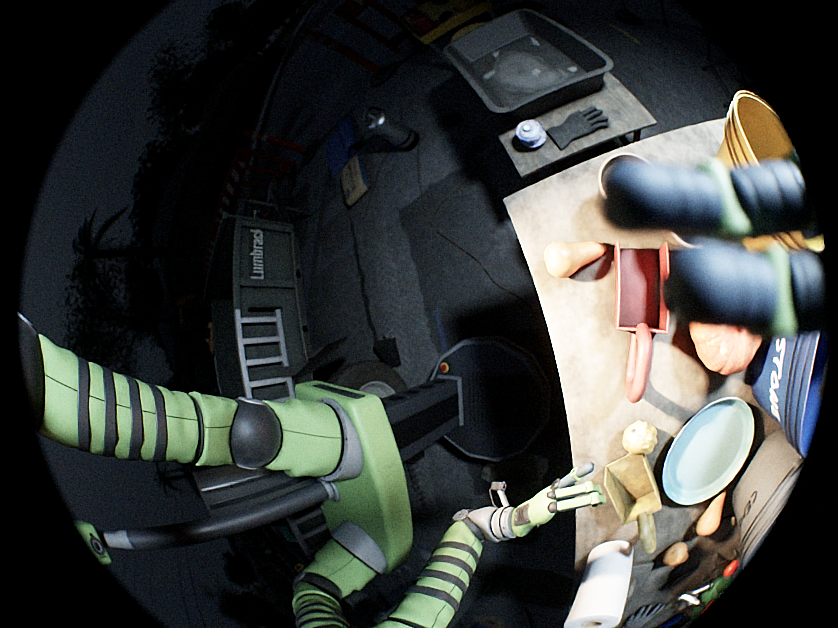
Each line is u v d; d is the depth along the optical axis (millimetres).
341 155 2270
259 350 1227
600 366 392
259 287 1313
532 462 1201
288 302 1455
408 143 1603
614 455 358
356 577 351
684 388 279
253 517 330
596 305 397
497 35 657
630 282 350
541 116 699
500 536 296
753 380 153
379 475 405
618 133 534
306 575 326
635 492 308
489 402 1102
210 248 3814
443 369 1242
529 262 476
